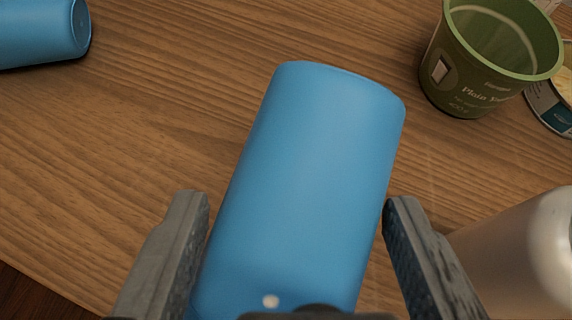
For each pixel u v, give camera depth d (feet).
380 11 0.991
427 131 0.844
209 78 0.847
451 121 0.862
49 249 0.657
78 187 0.713
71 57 0.785
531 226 0.376
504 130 0.868
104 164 0.738
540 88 0.857
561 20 1.078
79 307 3.129
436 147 0.828
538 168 0.834
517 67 0.823
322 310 0.167
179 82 0.836
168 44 0.878
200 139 0.782
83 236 0.675
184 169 0.751
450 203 0.775
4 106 0.770
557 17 1.081
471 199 0.783
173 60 0.859
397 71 0.908
